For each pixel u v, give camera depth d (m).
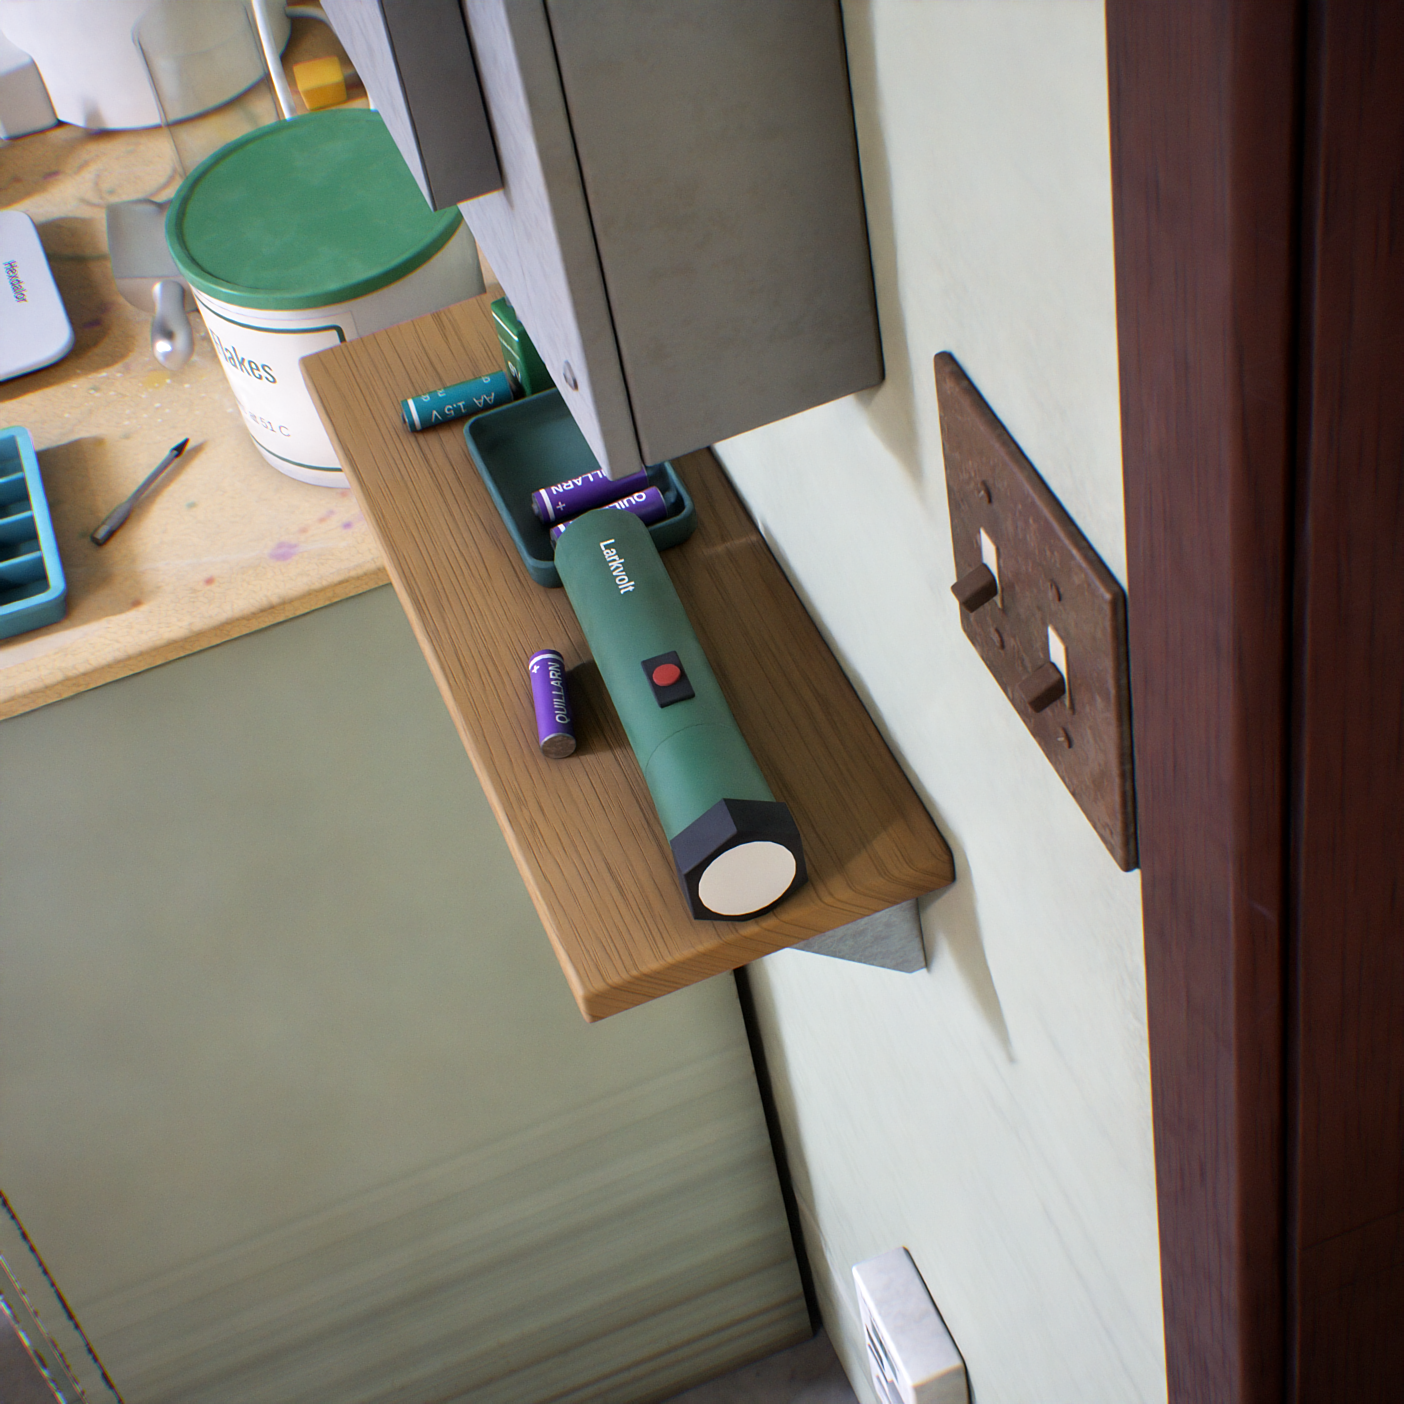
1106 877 0.837
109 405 1.480
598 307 0.815
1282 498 0.584
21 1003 1.500
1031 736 0.861
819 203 0.818
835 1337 1.973
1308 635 0.608
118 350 1.512
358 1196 1.715
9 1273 1.646
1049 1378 1.229
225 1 1.623
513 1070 1.688
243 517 1.402
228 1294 1.733
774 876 1.007
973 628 0.859
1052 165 0.657
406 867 1.536
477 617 1.151
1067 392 0.706
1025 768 0.882
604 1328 1.908
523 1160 1.751
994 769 0.922
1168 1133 0.816
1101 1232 1.021
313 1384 1.829
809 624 1.121
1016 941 0.982
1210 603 0.614
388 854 1.524
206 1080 1.594
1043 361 0.716
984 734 0.918
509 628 1.144
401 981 1.598
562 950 1.023
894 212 0.799
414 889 1.550
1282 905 0.684
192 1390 1.785
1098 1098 0.949
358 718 1.449
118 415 1.473
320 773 1.465
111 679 1.353
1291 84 0.510
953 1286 1.391
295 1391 1.826
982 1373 1.402
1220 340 0.554
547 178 0.779
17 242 1.563
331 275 1.315
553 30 0.750
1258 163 0.520
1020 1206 1.150
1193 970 0.730
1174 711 0.666
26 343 1.498
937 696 0.963
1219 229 0.534
